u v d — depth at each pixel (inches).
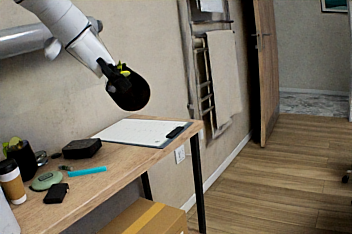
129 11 43.34
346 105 125.12
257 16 79.23
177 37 56.27
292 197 63.89
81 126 37.62
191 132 36.14
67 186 23.80
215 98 64.54
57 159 31.13
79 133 37.39
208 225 59.51
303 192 64.84
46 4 16.20
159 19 50.49
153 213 41.05
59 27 17.77
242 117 94.58
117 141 34.46
